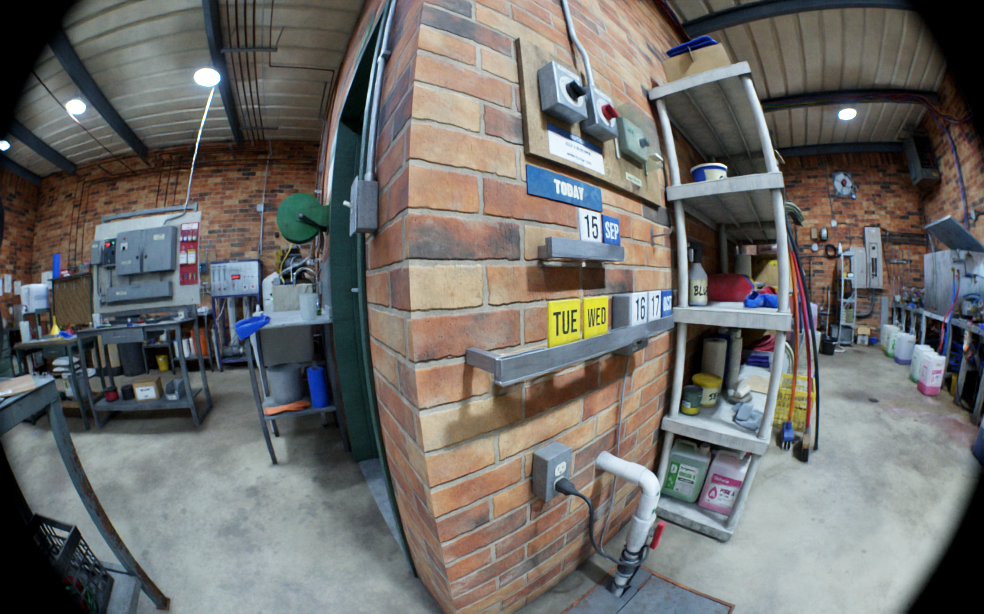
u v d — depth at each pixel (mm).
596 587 664
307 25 1568
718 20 1337
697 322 868
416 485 505
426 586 673
